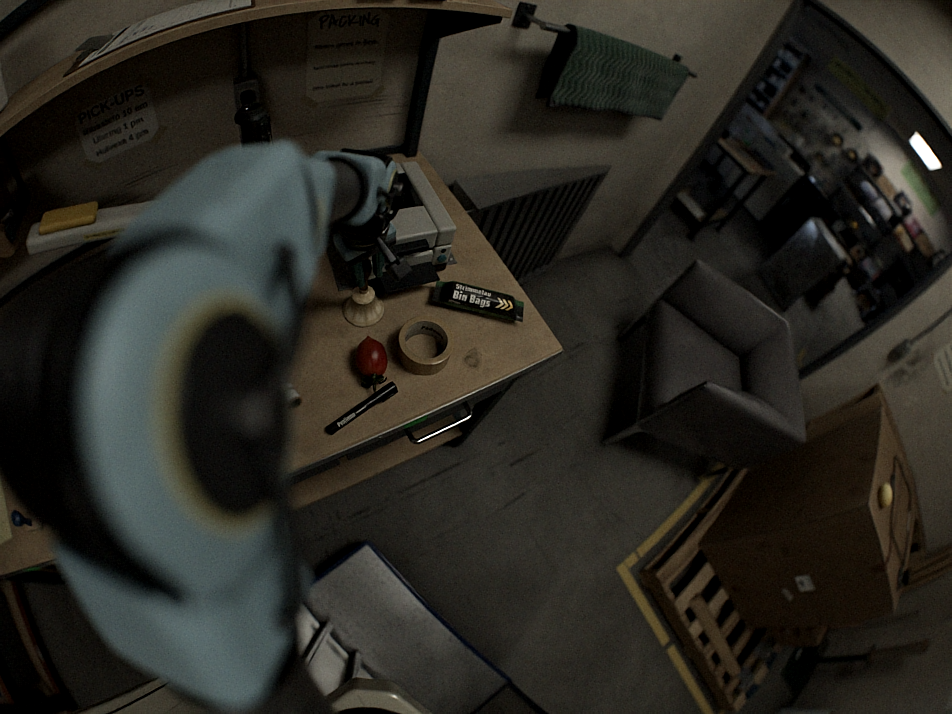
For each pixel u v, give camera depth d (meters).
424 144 1.032
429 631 1.016
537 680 1.097
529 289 2.066
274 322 0.113
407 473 1.433
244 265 0.099
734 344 1.548
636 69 0.916
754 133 3.257
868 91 1.689
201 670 0.054
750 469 1.655
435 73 0.821
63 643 0.457
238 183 0.110
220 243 0.093
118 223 0.480
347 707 0.261
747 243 3.303
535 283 2.100
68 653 0.442
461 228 0.892
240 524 0.076
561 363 1.877
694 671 1.175
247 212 0.109
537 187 1.304
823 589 0.803
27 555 0.236
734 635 1.299
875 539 0.609
